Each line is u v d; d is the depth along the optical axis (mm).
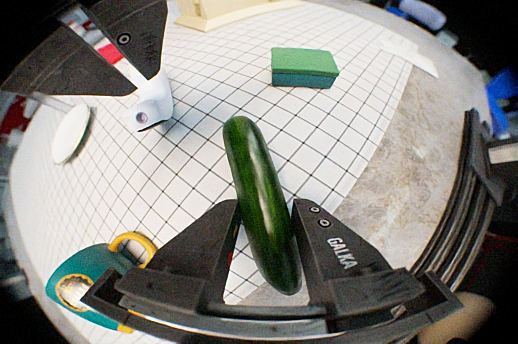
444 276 79
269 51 158
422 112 131
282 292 89
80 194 145
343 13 178
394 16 181
